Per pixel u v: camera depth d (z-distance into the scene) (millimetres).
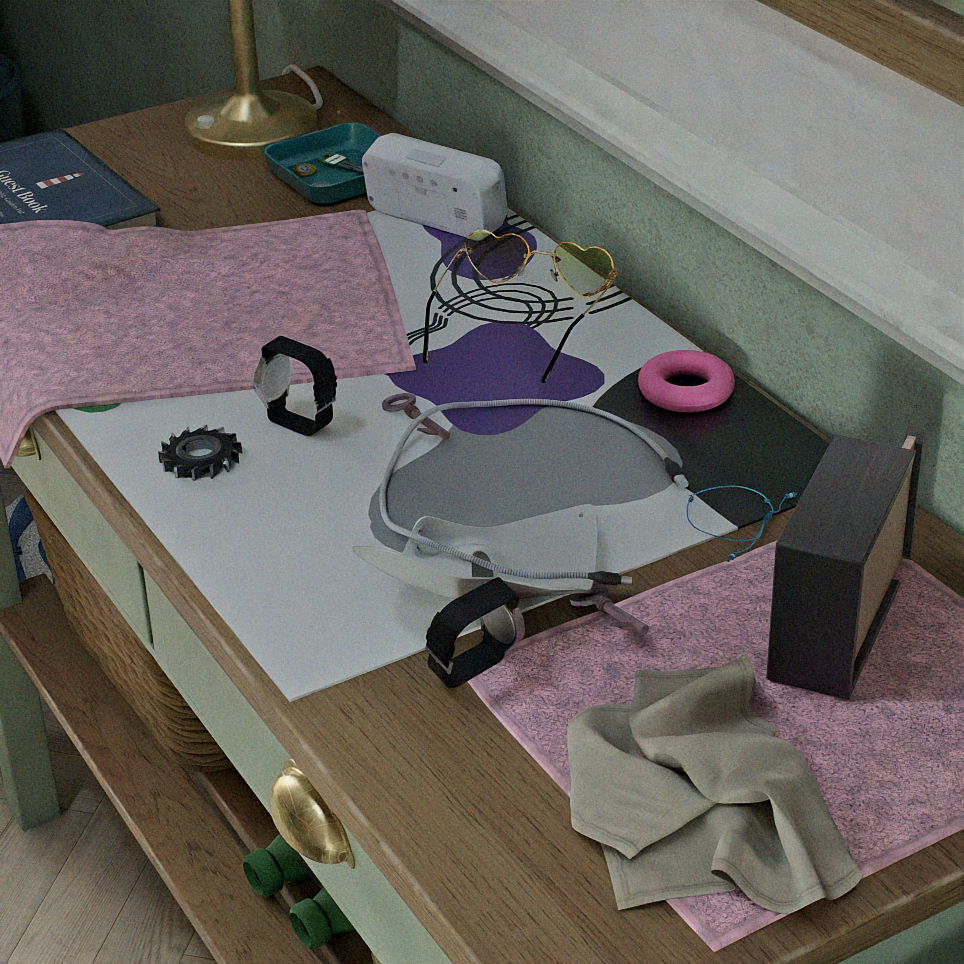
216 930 1843
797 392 1611
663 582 1439
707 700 1290
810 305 1561
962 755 1281
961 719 1309
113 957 2237
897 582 1413
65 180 1933
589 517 1465
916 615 1396
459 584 1343
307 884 1887
